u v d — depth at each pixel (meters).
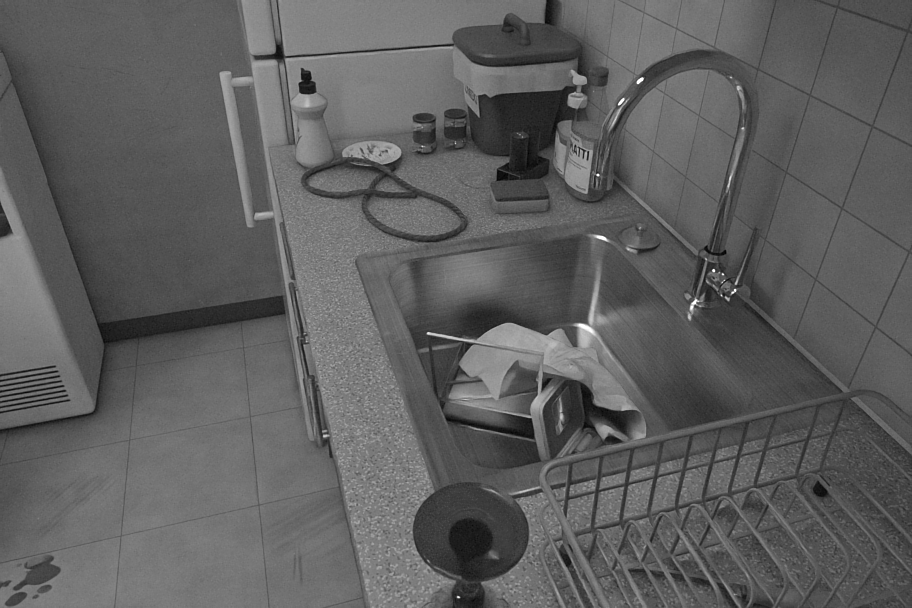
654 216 1.221
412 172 1.349
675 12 1.077
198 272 2.303
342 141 1.463
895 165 0.752
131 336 2.362
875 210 0.785
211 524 1.777
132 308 2.306
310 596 1.623
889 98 0.746
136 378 2.209
